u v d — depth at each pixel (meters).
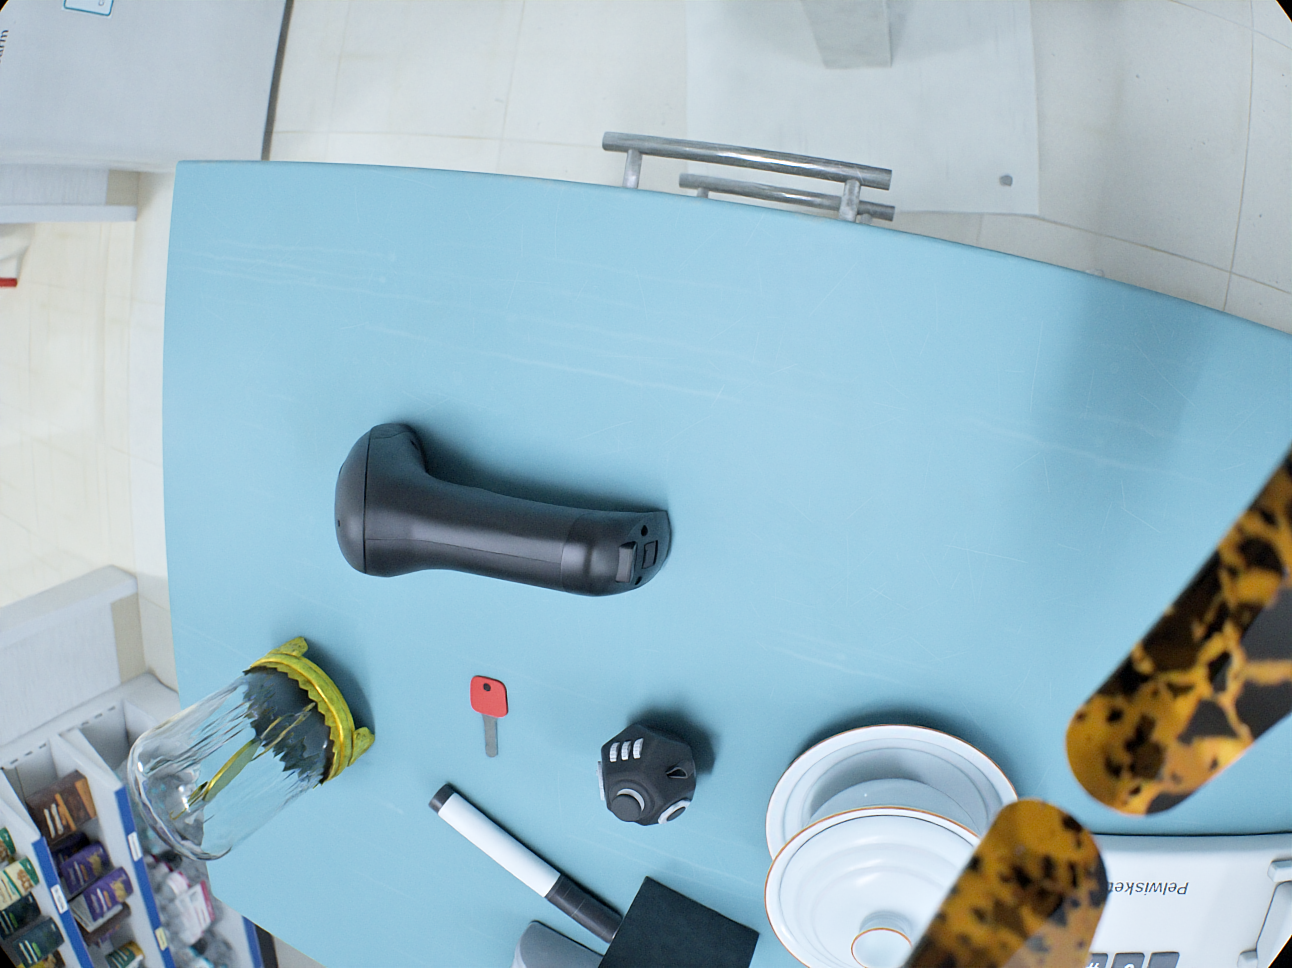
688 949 0.364
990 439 0.301
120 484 1.831
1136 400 0.277
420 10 1.277
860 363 0.312
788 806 0.350
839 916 0.280
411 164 1.349
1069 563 0.299
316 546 0.431
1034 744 0.319
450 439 0.384
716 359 0.332
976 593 0.315
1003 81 0.994
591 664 0.385
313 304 0.396
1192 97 0.906
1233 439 0.265
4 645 1.476
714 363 0.333
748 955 0.371
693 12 1.118
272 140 1.442
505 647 0.401
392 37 1.307
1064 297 0.279
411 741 0.439
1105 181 0.987
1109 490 0.288
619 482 0.359
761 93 1.116
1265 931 0.255
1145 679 0.115
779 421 0.329
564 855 0.420
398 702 0.436
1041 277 0.281
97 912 1.496
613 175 1.233
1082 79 0.962
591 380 0.353
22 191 1.294
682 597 0.361
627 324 0.342
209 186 0.407
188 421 0.449
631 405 0.349
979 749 0.328
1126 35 0.920
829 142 1.101
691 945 0.367
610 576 0.322
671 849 0.395
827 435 0.323
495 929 0.456
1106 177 0.985
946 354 0.300
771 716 0.359
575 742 0.399
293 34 1.376
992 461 0.302
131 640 1.900
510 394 0.368
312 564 0.435
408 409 0.389
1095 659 0.303
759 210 0.313
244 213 0.401
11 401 1.986
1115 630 0.298
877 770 0.338
